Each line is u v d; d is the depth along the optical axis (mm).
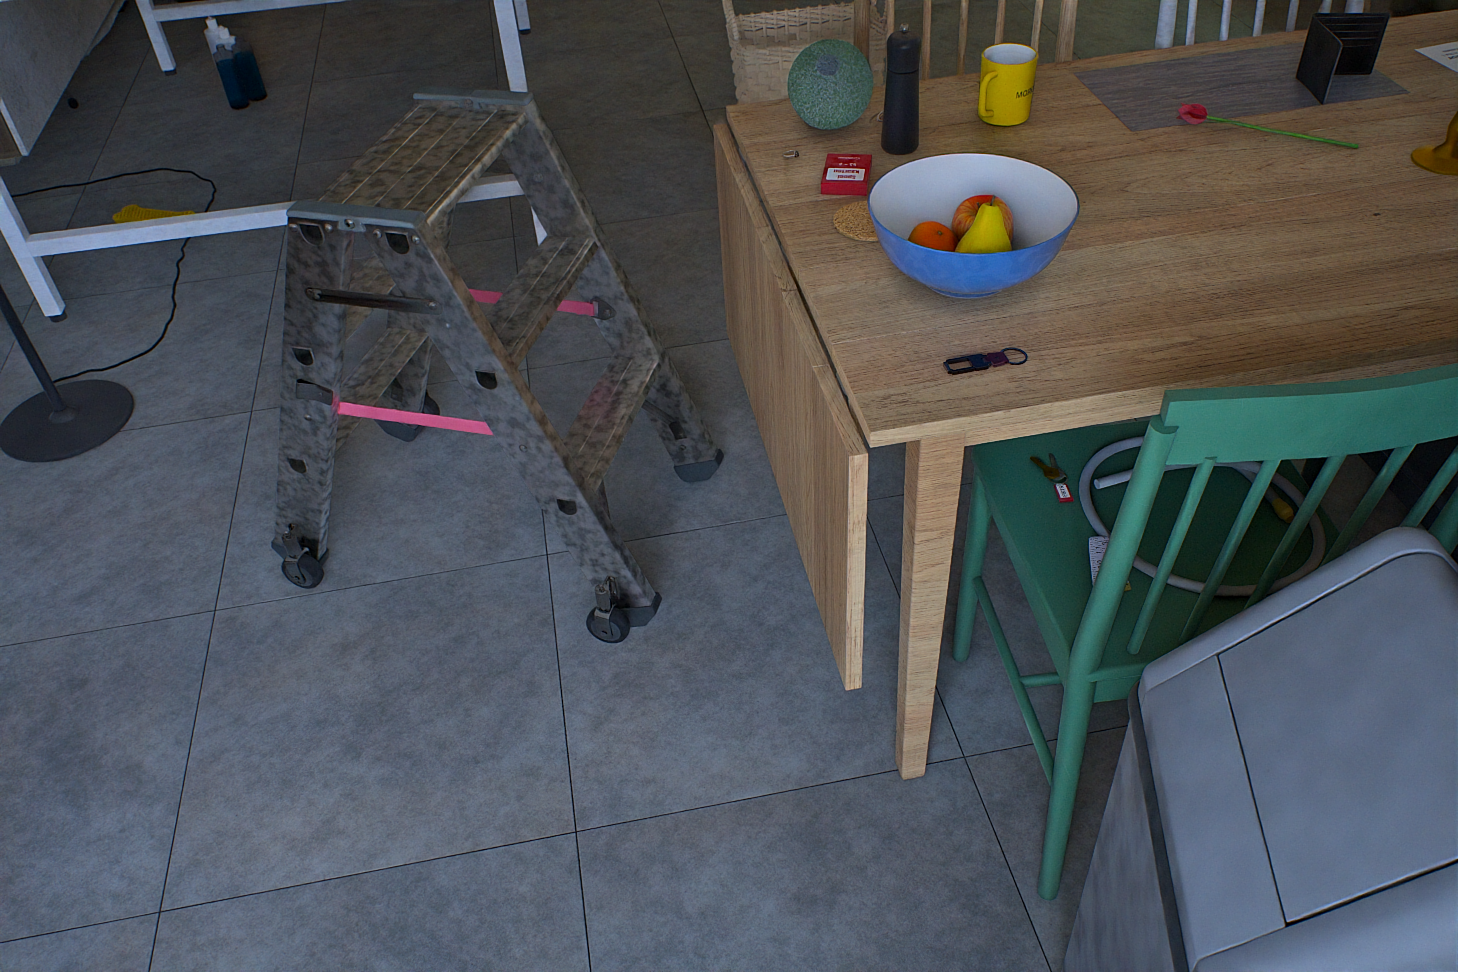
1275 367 1330
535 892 1730
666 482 2381
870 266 1529
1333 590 1018
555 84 3855
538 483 1916
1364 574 1003
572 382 2647
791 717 1937
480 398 1824
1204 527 1565
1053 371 1344
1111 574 1265
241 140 3668
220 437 2568
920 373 1355
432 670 2051
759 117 1870
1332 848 892
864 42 2201
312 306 1792
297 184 3430
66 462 2532
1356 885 862
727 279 2059
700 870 1741
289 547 2139
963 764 1852
